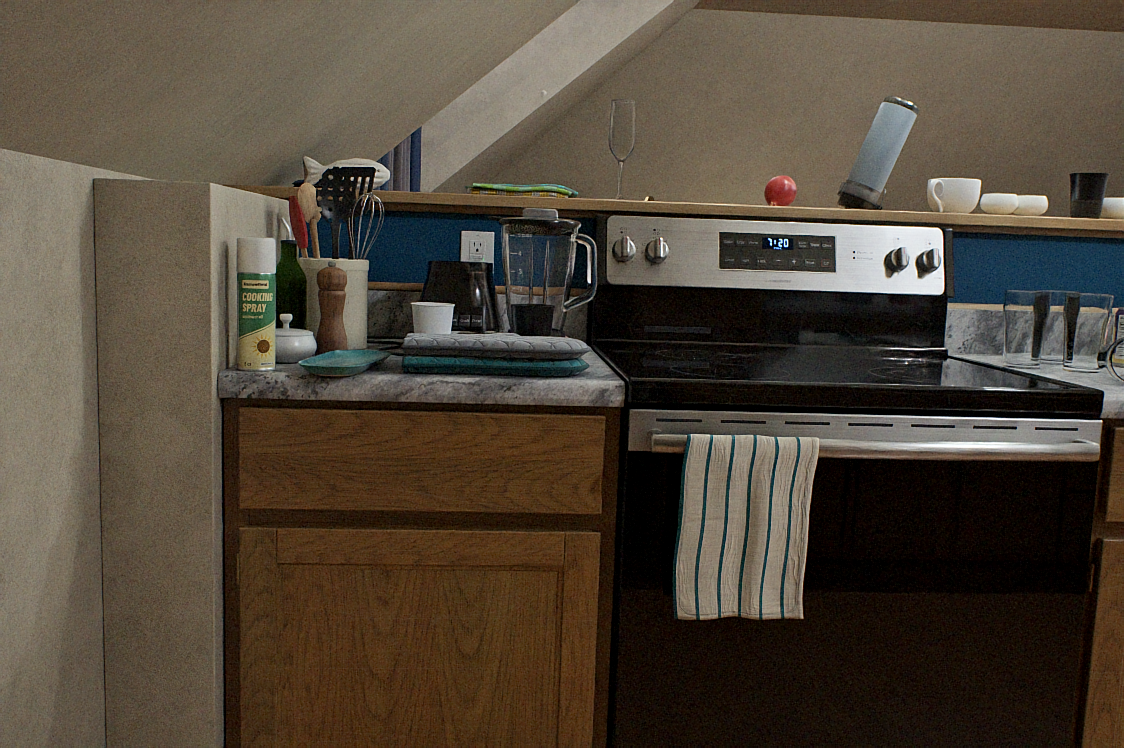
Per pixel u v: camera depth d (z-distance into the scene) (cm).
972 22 699.9
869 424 153.8
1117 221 215.9
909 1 649.5
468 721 157.9
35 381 124.2
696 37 709.6
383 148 301.0
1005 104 768.4
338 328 170.1
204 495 147.0
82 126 124.8
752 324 208.2
